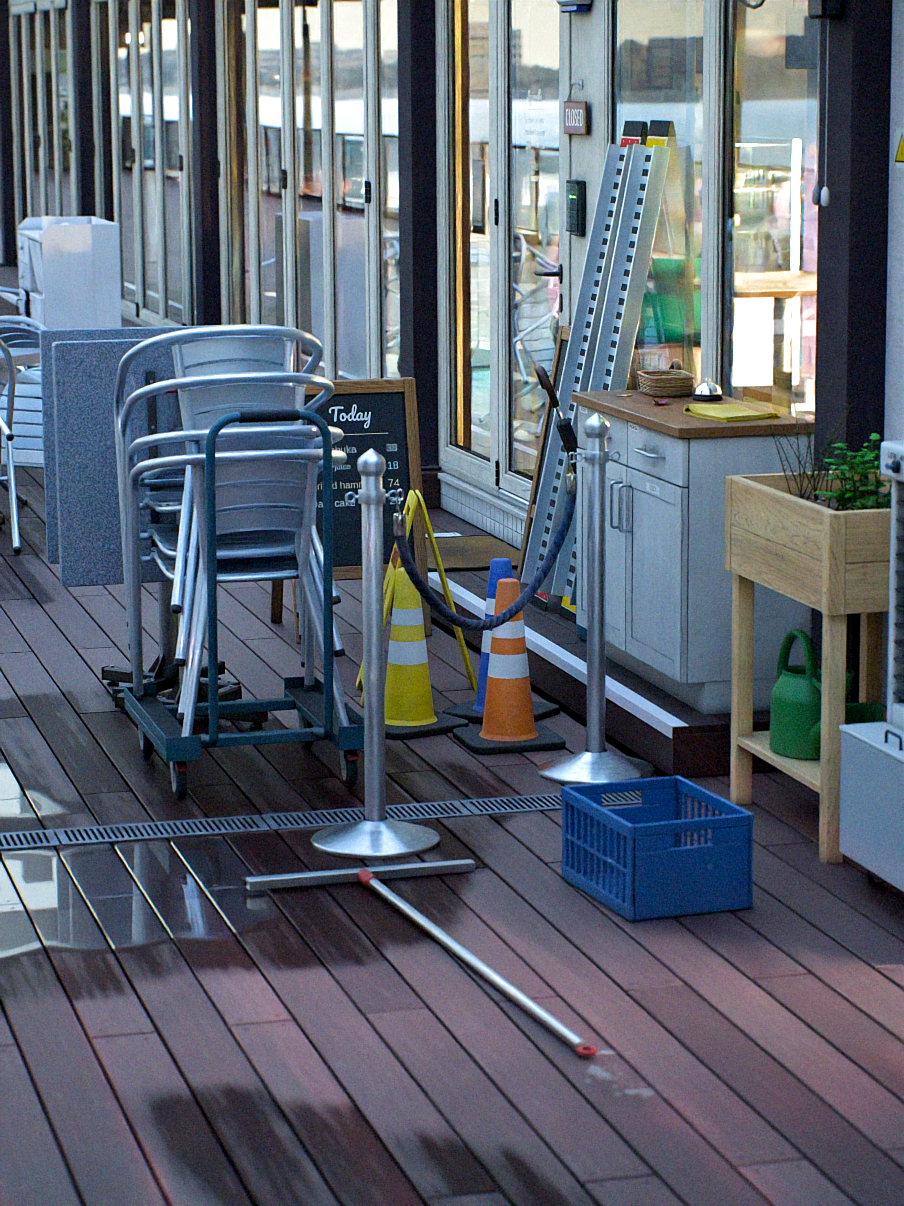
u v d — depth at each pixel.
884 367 7.645
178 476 8.636
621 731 8.327
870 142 7.532
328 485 7.563
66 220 17.152
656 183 9.180
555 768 7.946
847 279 7.599
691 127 9.373
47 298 16.299
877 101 7.518
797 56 8.420
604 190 9.599
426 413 11.946
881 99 7.520
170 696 8.706
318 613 7.787
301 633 8.355
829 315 7.726
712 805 6.825
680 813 7.008
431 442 11.972
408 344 11.972
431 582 10.252
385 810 7.275
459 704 8.769
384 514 9.921
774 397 11.818
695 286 11.767
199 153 16.141
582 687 8.657
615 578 8.510
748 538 7.412
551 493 9.714
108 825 7.452
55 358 8.486
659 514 8.110
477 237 15.870
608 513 8.541
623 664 8.703
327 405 9.893
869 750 6.671
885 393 7.654
